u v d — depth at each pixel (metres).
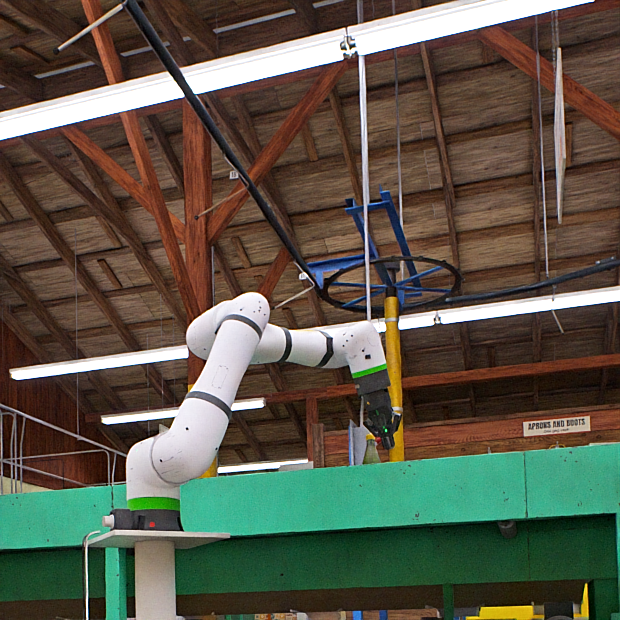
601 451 2.224
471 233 9.010
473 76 7.319
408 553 2.721
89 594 3.071
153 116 7.854
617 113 6.099
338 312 10.436
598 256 9.189
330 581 2.796
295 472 2.480
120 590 2.647
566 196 8.509
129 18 6.658
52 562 3.124
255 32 7.028
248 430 13.040
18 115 4.870
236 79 4.534
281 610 3.142
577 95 6.190
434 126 7.597
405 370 11.120
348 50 4.342
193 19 6.559
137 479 2.093
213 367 2.028
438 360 11.199
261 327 2.095
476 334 10.639
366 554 2.763
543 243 9.124
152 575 2.090
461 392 11.850
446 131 7.902
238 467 13.715
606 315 10.130
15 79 7.211
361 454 4.764
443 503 2.344
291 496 2.481
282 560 2.851
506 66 7.211
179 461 1.949
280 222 8.812
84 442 12.658
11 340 10.957
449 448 6.388
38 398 11.510
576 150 7.993
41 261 9.966
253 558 2.883
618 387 11.398
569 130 7.751
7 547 2.773
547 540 2.592
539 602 2.863
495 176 8.342
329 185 8.598
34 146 7.371
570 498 2.243
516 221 8.863
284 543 2.851
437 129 7.199
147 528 2.070
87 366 9.407
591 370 11.161
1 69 7.019
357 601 2.966
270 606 3.093
